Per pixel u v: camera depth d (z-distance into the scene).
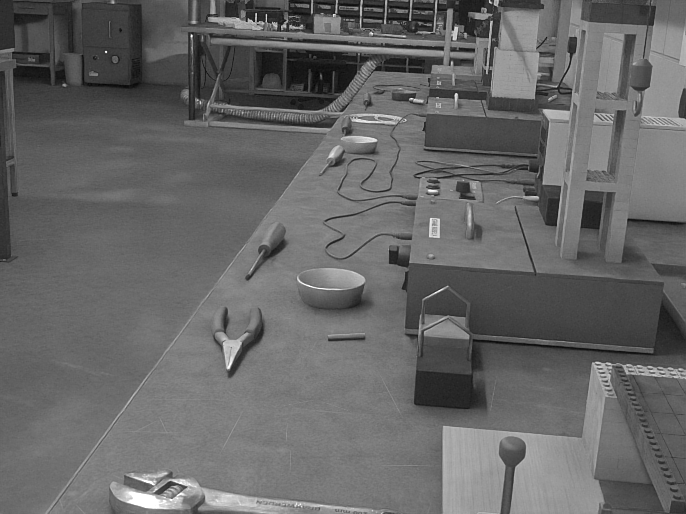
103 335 3.322
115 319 3.477
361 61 9.726
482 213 1.197
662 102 2.089
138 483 0.668
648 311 0.965
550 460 0.723
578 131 0.979
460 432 0.760
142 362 3.114
